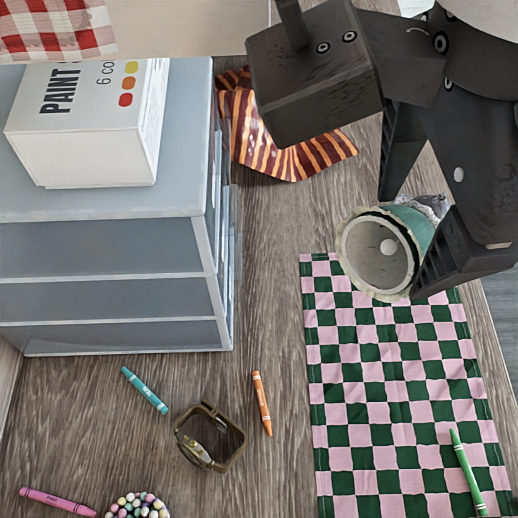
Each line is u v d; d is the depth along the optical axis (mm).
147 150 351
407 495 518
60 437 563
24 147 341
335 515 511
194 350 605
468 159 185
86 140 336
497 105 171
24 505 526
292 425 562
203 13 240
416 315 629
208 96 438
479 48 161
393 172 290
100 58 260
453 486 522
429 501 515
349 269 312
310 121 175
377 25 174
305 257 680
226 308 535
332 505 516
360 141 795
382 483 526
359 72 160
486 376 584
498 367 590
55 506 520
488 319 623
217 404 577
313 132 180
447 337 611
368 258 320
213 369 600
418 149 276
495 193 174
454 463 534
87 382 596
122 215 373
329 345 611
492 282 1683
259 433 558
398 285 296
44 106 341
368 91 167
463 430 552
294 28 167
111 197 378
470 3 145
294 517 512
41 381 599
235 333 624
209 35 250
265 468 538
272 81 172
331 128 179
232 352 611
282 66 174
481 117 174
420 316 628
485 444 543
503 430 551
